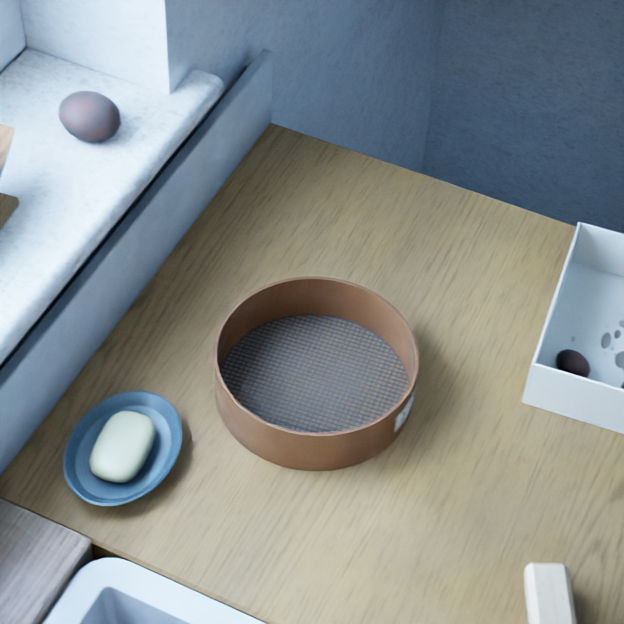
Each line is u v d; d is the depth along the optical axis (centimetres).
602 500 115.4
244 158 143.6
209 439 118.4
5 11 125.4
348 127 189.2
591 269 133.7
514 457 118.2
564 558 111.4
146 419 116.4
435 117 234.1
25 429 116.3
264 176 141.8
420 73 217.6
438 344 126.8
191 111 126.0
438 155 240.2
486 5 212.6
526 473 117.1
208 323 127.6
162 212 127.8
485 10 213.4
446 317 129.1
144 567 109.9
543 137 226.4
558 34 210.4
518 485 116.2
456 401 122.2
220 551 110.7
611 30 205.5
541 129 225.3
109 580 108.6
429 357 125.6
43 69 129.2
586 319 129.1
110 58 127.4
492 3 211.9
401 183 141.8
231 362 124.4
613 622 107.5
